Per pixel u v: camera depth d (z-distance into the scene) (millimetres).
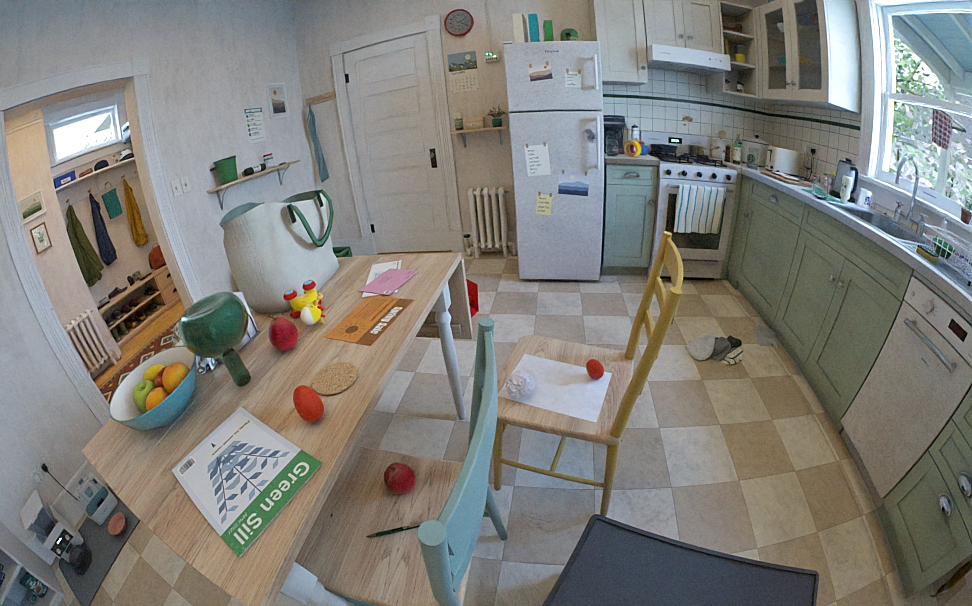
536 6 2052
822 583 512
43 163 1054
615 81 2038
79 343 1563
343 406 579
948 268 467
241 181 2166
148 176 1351
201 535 322
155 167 1379
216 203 1953
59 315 1419
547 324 2080
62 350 829
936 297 463
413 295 932
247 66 1942
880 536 507
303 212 940
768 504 865
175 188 1574
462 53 2345
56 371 782
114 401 453
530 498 1116
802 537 695
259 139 2274
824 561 575
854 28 753
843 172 1145
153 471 404
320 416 538
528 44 1722
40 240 1169
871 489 678
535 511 1067
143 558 693
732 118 2159
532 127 1992
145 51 1035
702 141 2285
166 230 1539
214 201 1932
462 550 367
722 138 2148
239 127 2038
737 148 1934
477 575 873
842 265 1009
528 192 2214
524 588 822
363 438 1411
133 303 2422
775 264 1610
